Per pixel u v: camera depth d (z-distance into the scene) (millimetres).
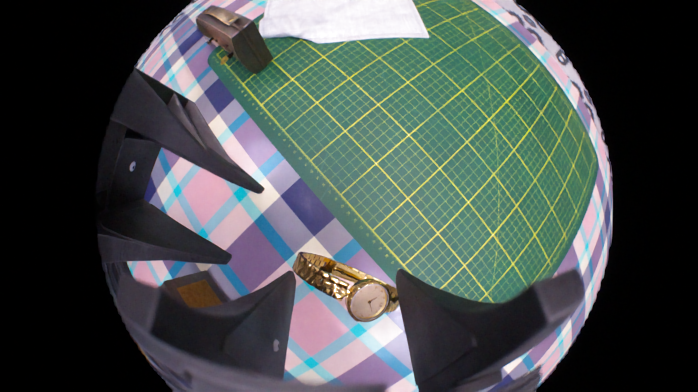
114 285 267
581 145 268
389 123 277
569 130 270
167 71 302
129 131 92
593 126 271
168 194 283
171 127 79
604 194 261
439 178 271
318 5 294
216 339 51
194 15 317
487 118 275
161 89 83
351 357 261
